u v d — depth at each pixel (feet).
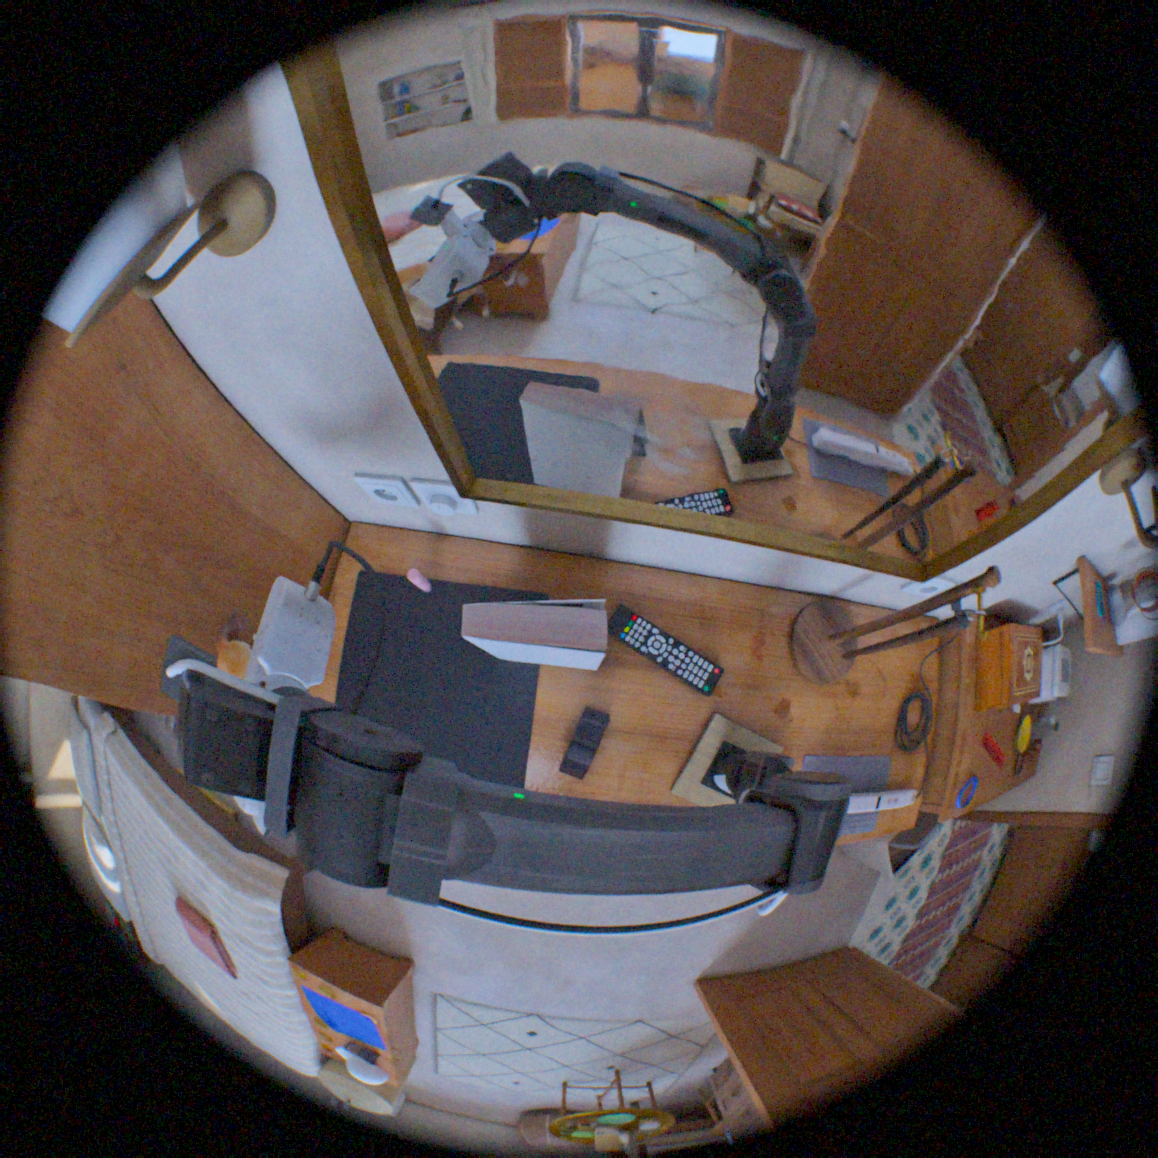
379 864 0.418
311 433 1.433
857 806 1.723
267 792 0.431
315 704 0.535
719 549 1.927
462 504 1.863
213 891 1.950
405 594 2.249
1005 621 1.861
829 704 2.056
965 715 1.690
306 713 0.482
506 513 1.962
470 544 2.343
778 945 3.336
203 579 1.232
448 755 1.995
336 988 1.936
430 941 3.467
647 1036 2.775
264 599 1.683
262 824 0.646
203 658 0.625
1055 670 1.286
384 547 2.341
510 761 1.992
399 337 0.816
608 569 2.299
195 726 0.374
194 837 2.272
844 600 2.267
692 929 3.562
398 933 3.470
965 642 1.864
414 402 1.044
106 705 3.070
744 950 3.370
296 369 1.036
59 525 0.343
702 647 2.171
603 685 2.117
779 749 1.960
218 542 1.307
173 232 0.171
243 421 1.305
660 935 3.554
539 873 0.493
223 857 2.330
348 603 2.240
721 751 1.955
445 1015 2.898
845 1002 1.557
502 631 1.437
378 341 0.936
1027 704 1.626
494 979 3.290
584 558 2.317
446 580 2.281
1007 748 1.546
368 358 1.004
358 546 2.344
